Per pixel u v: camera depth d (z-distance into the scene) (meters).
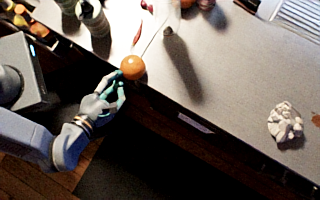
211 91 0.774
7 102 0.937
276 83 0.769
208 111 0.765
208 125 0.887
